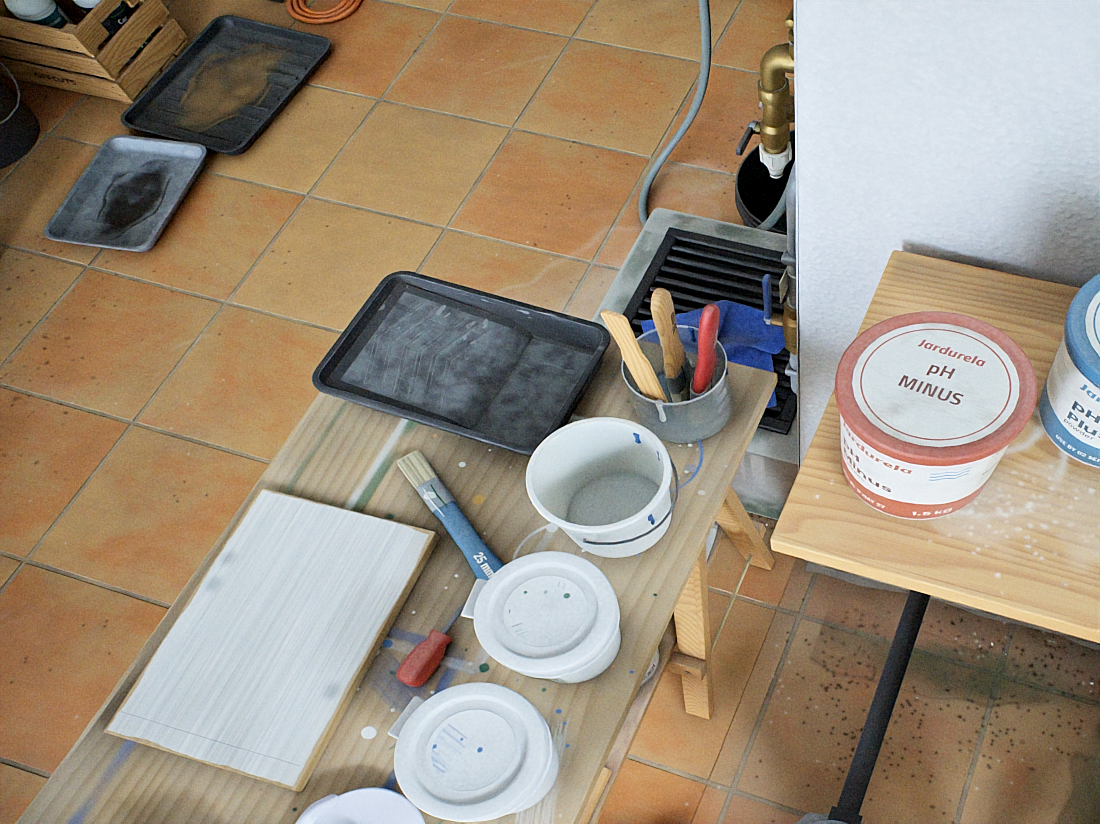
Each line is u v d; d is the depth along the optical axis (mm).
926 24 655
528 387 1124
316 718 951
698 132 2290
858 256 907
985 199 786
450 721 841
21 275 2206
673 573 1014
